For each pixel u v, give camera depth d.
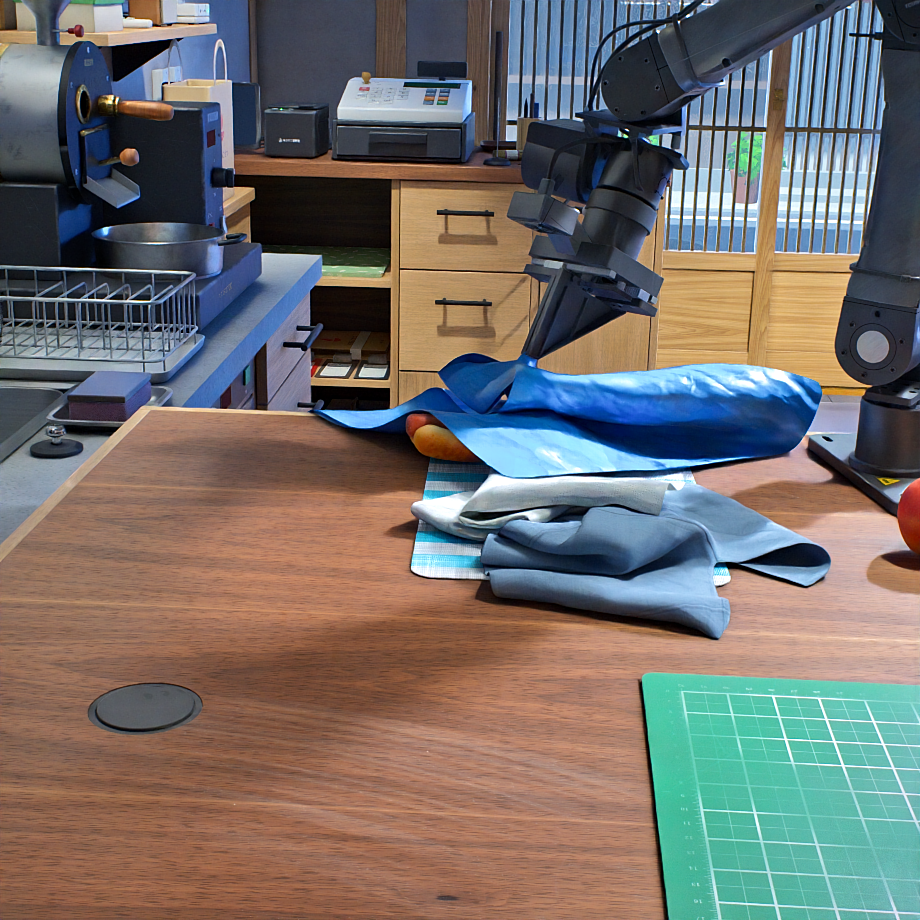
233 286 2.232
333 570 1.008
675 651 0.894
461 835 0.695
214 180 2.324
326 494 1.158
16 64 2.031
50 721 0.794
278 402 2.460
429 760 0.762
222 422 1.343
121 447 1.264
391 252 3.681
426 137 3.603
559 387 1.221
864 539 1.086
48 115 2.012
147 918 0.628
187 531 1.074
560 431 1.219
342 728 0.793
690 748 0.773
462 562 1.022
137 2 3.118
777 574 1.009
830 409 4.983
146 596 0.958
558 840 0.693
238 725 0.794
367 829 0.698
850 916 0.634
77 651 0.877
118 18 2.835
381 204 4.103
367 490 1.169
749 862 0.672
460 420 1.211
